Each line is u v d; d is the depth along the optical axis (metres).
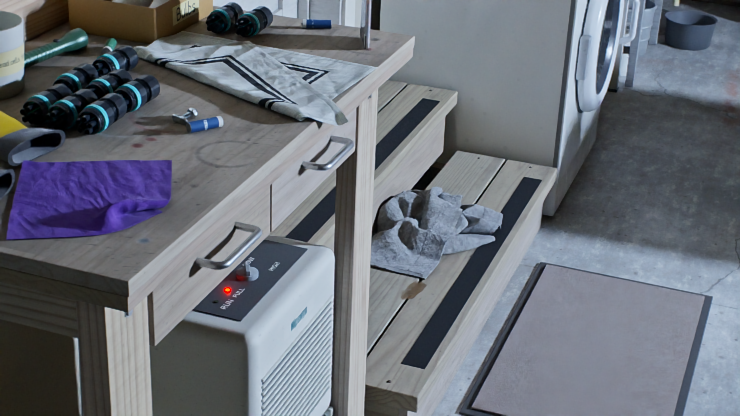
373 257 2.868
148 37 1.952
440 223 2.968
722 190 3.750
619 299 3.095
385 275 2.814
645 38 4.848
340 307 2.175
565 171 3.559
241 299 1.934
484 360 2.839
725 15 5.456
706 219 3.562
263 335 1.871
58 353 2.253
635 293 3.126
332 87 1.806
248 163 1.550
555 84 3.345
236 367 1.863
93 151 1.563
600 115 4.285
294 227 2.625
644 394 2.716
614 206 3.618
